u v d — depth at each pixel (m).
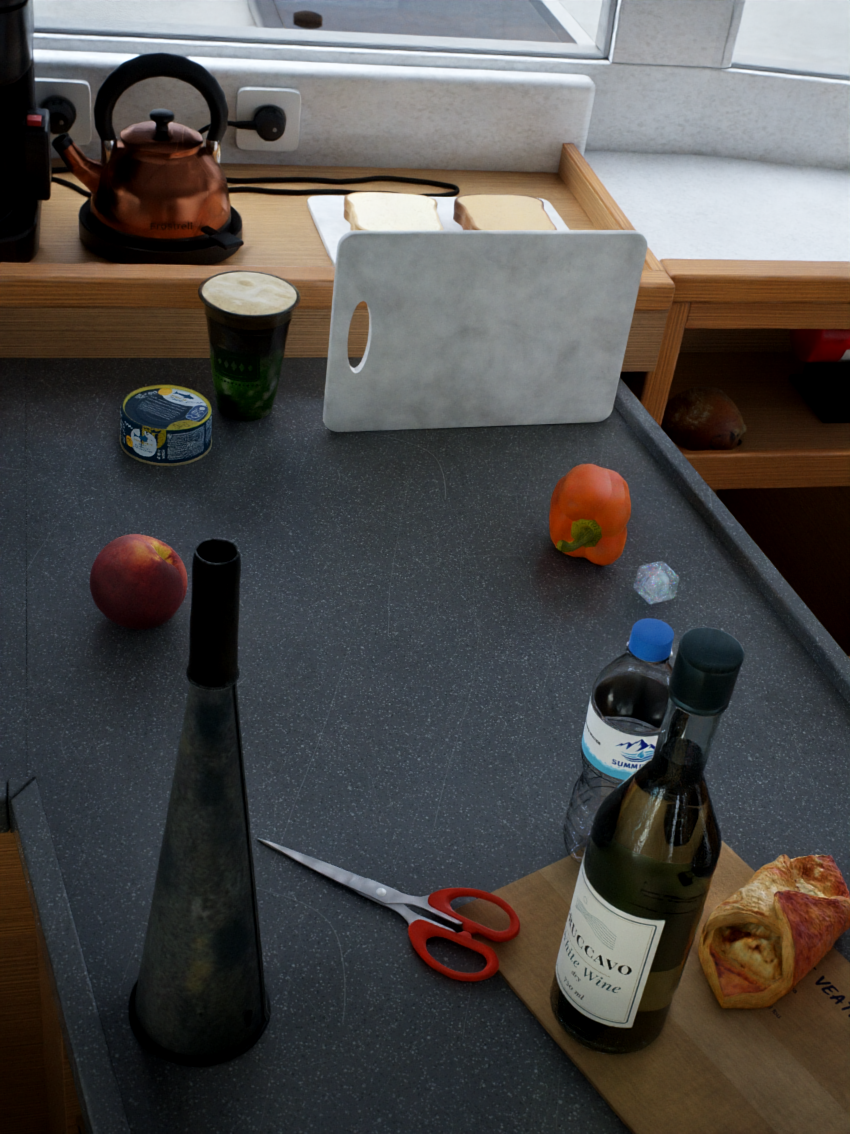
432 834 1.057
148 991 0.877
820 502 2.626
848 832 1.108
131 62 1.525
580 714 1.177
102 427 1.423
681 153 2.006
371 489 1.394
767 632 1.291
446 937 0.979
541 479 1.442
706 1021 0.952
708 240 1.785
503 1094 0.896
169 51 1.780
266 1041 0.905
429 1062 0.907
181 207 1.566
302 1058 0.899
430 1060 0.909
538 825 1.076
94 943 0.948
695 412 1.849
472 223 1.696
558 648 1.240
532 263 1.406
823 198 1.937
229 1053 0.892
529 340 1.457
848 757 1.174
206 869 0.812
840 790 1.143
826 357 1.931
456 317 1.420
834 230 1.856
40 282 1.456
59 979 0.906
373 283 1.375
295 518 1.342
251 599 1.243
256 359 1.411
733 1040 0.943
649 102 1.952
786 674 1.248
